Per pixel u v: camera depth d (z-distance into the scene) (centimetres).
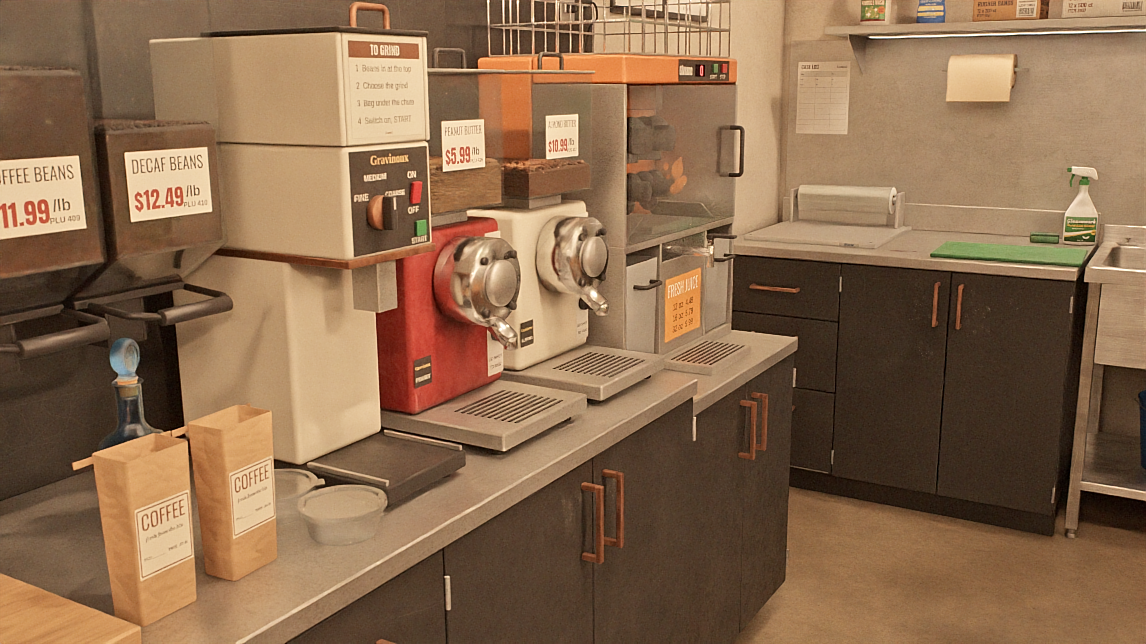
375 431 173.2
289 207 149.9
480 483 163.1
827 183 425.5
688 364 246.4
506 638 166.7
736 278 378.2
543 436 184.6
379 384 183.6
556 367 211.7
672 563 220.4
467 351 192.1
